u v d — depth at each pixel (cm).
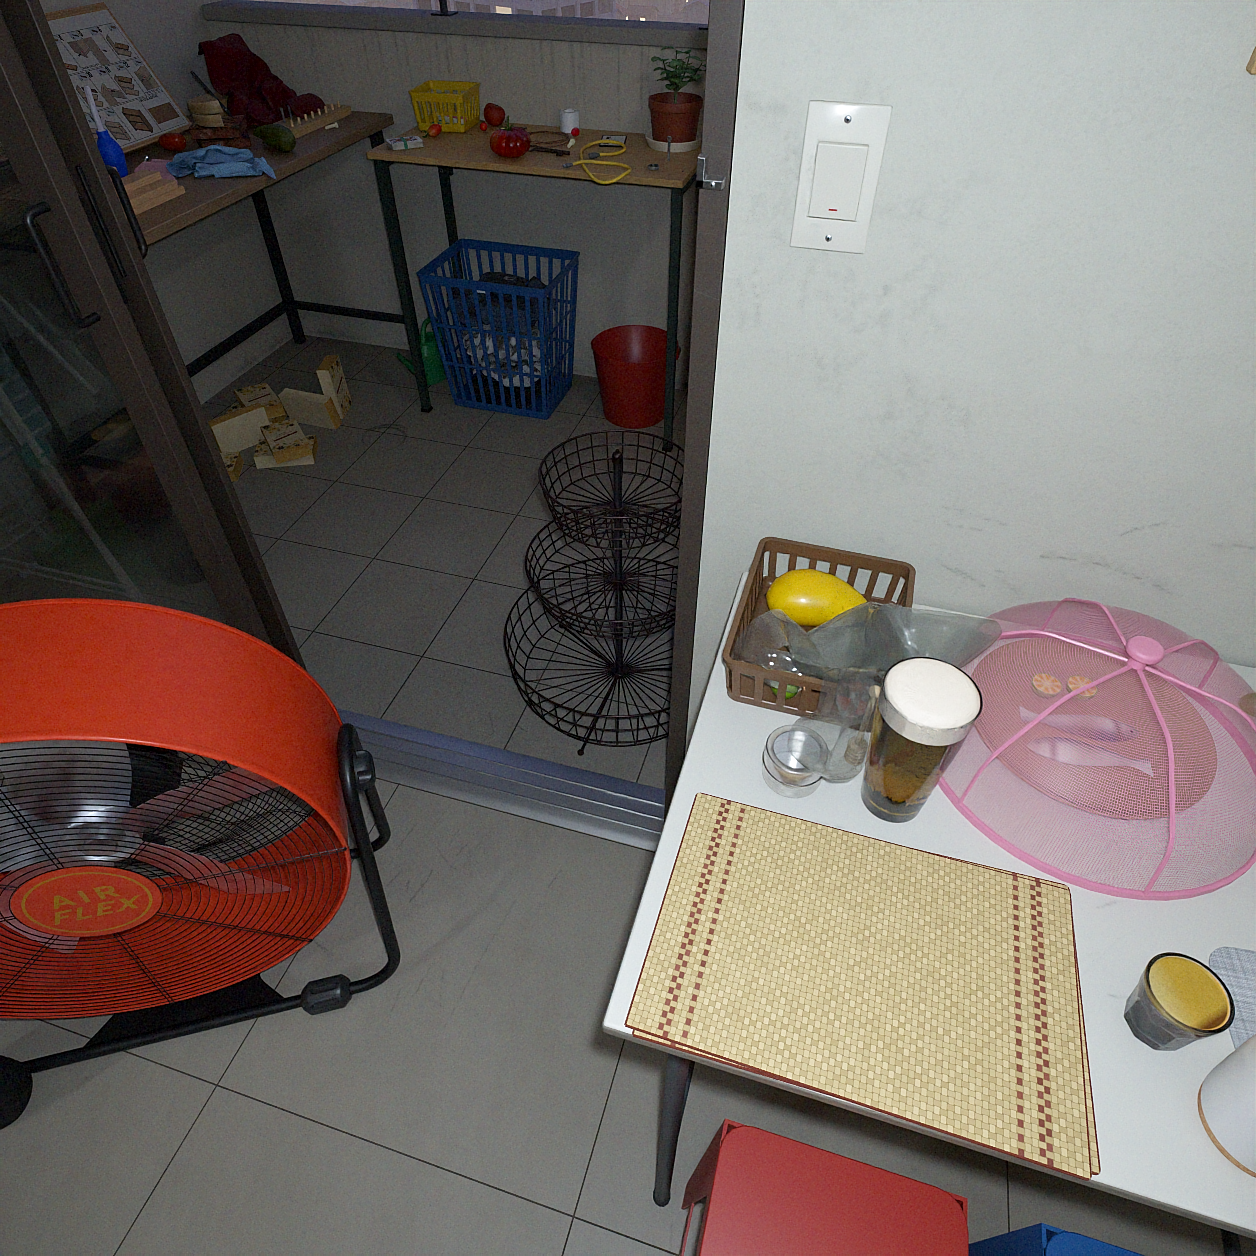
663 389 266.2
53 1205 118.3
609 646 200.2
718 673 94.5
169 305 263.5
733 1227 79.8
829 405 90.0
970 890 74.5
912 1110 61.6
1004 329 79.6
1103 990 68.6
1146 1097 62.8
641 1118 126.5
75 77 208.7
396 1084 129.9
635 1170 121.6
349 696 188.4
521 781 170.4
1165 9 61.3
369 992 140.2
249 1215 117.5
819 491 97.6
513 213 268.3
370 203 280.2
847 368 86.6
